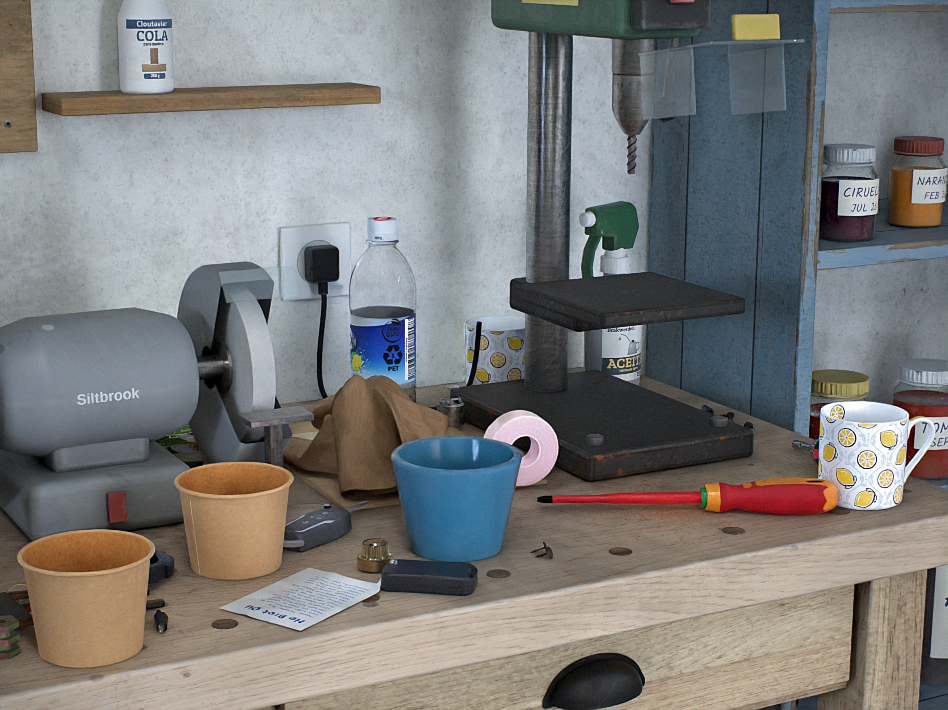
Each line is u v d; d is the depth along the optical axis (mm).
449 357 2107
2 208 1819
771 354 2008
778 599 1546
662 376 2208
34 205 1834
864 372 2425
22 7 1770
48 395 1509
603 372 2035
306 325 2009
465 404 1923
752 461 1791
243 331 1591
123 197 1878
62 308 1870
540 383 1942
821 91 1908
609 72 2133
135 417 1554
